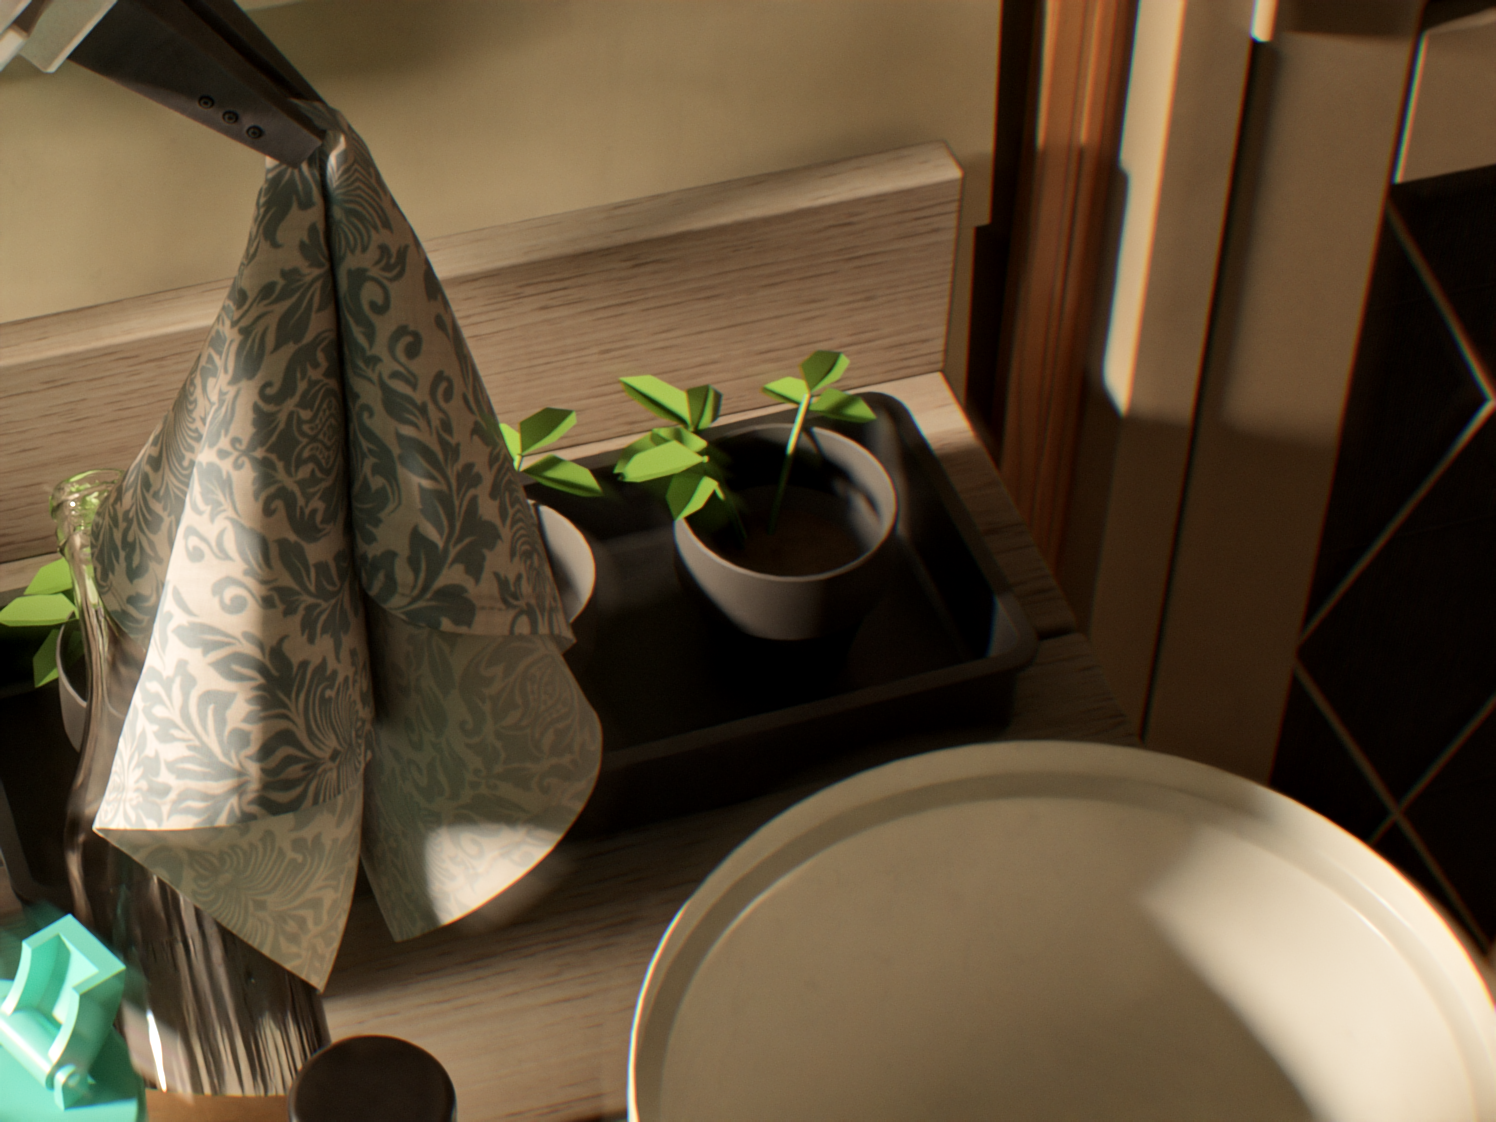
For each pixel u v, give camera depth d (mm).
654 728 1264
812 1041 1068
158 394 1302
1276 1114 1052
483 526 930
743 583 1223
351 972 1207
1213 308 1375
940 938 1063
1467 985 967
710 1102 1037
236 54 875
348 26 1260
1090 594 1464
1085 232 1377
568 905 1219
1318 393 1413
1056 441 1448
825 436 1261
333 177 887
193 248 1301
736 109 1310
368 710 966
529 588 946
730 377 1352
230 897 997
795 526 1272
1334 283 1375
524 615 943
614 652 1289
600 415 1351
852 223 1314
